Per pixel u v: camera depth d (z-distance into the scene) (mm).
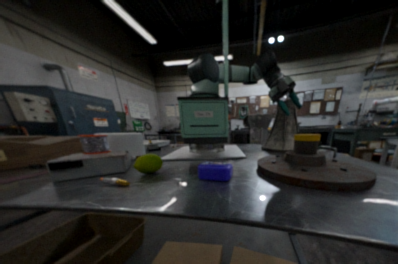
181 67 5536
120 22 4471
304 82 4857
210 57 598
